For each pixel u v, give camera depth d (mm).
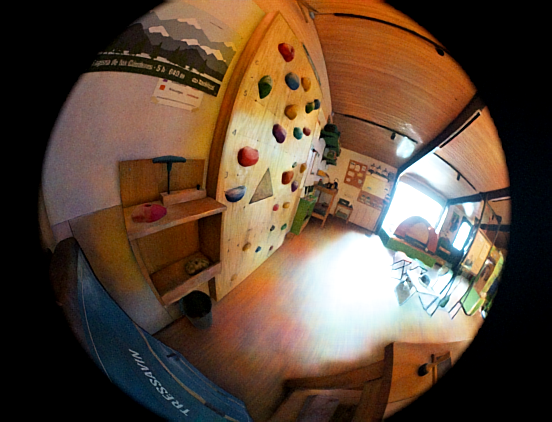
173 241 510
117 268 258
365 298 1196
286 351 630
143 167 298
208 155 543
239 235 873
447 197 1837
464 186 908
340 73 1149
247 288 1158
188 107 346
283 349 645
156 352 149
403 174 2723
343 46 633
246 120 534
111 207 227
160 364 102
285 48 379
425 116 819
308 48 651
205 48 211
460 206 1431
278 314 955
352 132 2585
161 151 346
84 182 107
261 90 485
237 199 667
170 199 389
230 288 1028
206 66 281
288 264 1635
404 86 677
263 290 1181
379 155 2842
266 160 818
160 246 449
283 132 762
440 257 1995
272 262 1608
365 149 2983
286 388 329
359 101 1547
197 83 309
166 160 333
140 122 224
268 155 814
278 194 1182
